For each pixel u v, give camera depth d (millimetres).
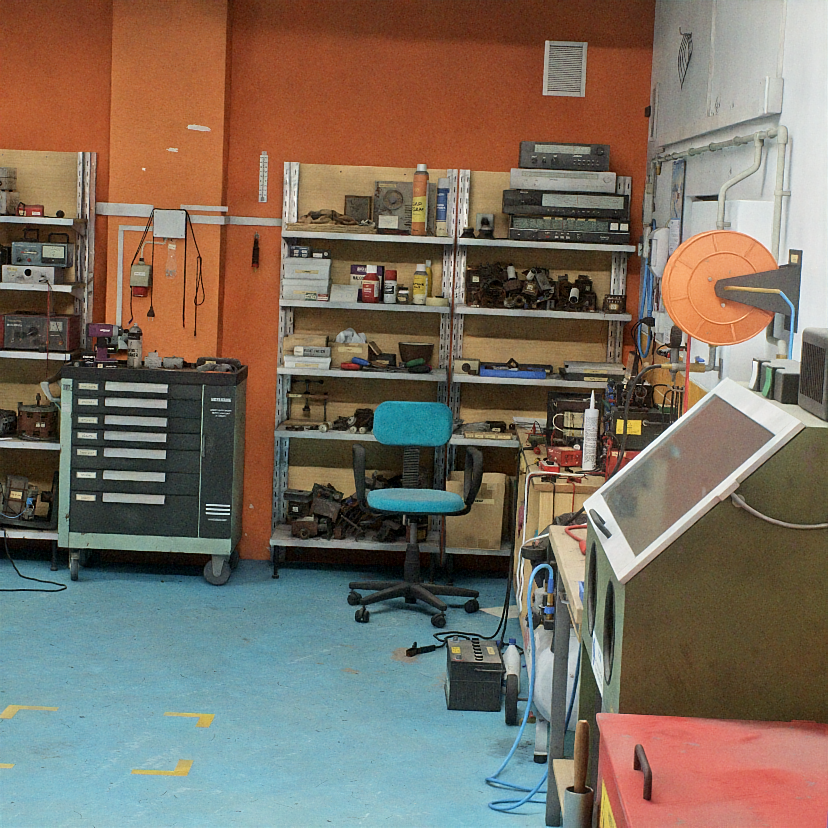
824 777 2805
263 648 7335
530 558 6112
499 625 7586
